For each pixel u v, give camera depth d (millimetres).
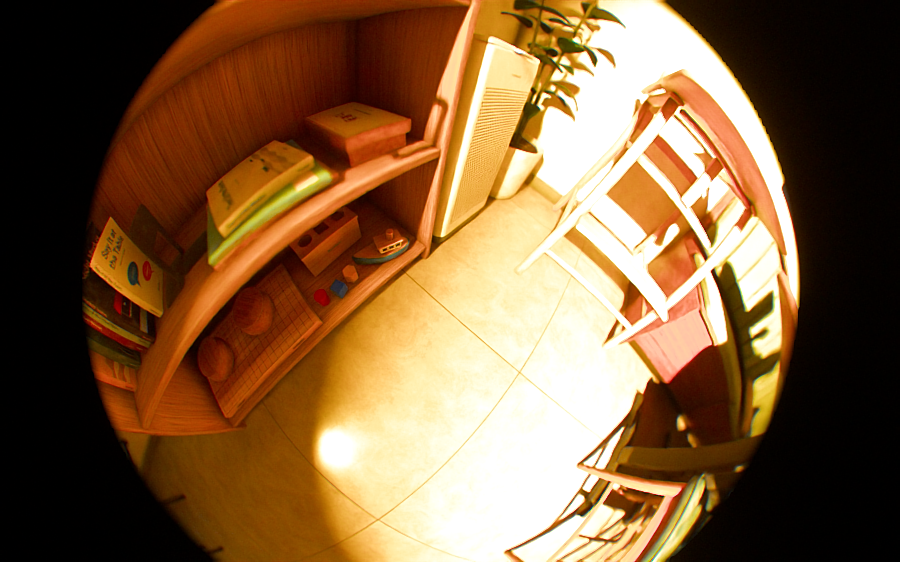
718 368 206
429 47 174
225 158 196
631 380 546
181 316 120
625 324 491
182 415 119
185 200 158
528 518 300
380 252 512
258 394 330
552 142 713
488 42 167
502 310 613
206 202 207
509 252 721
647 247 651
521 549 223
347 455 365
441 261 660
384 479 349
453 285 627
